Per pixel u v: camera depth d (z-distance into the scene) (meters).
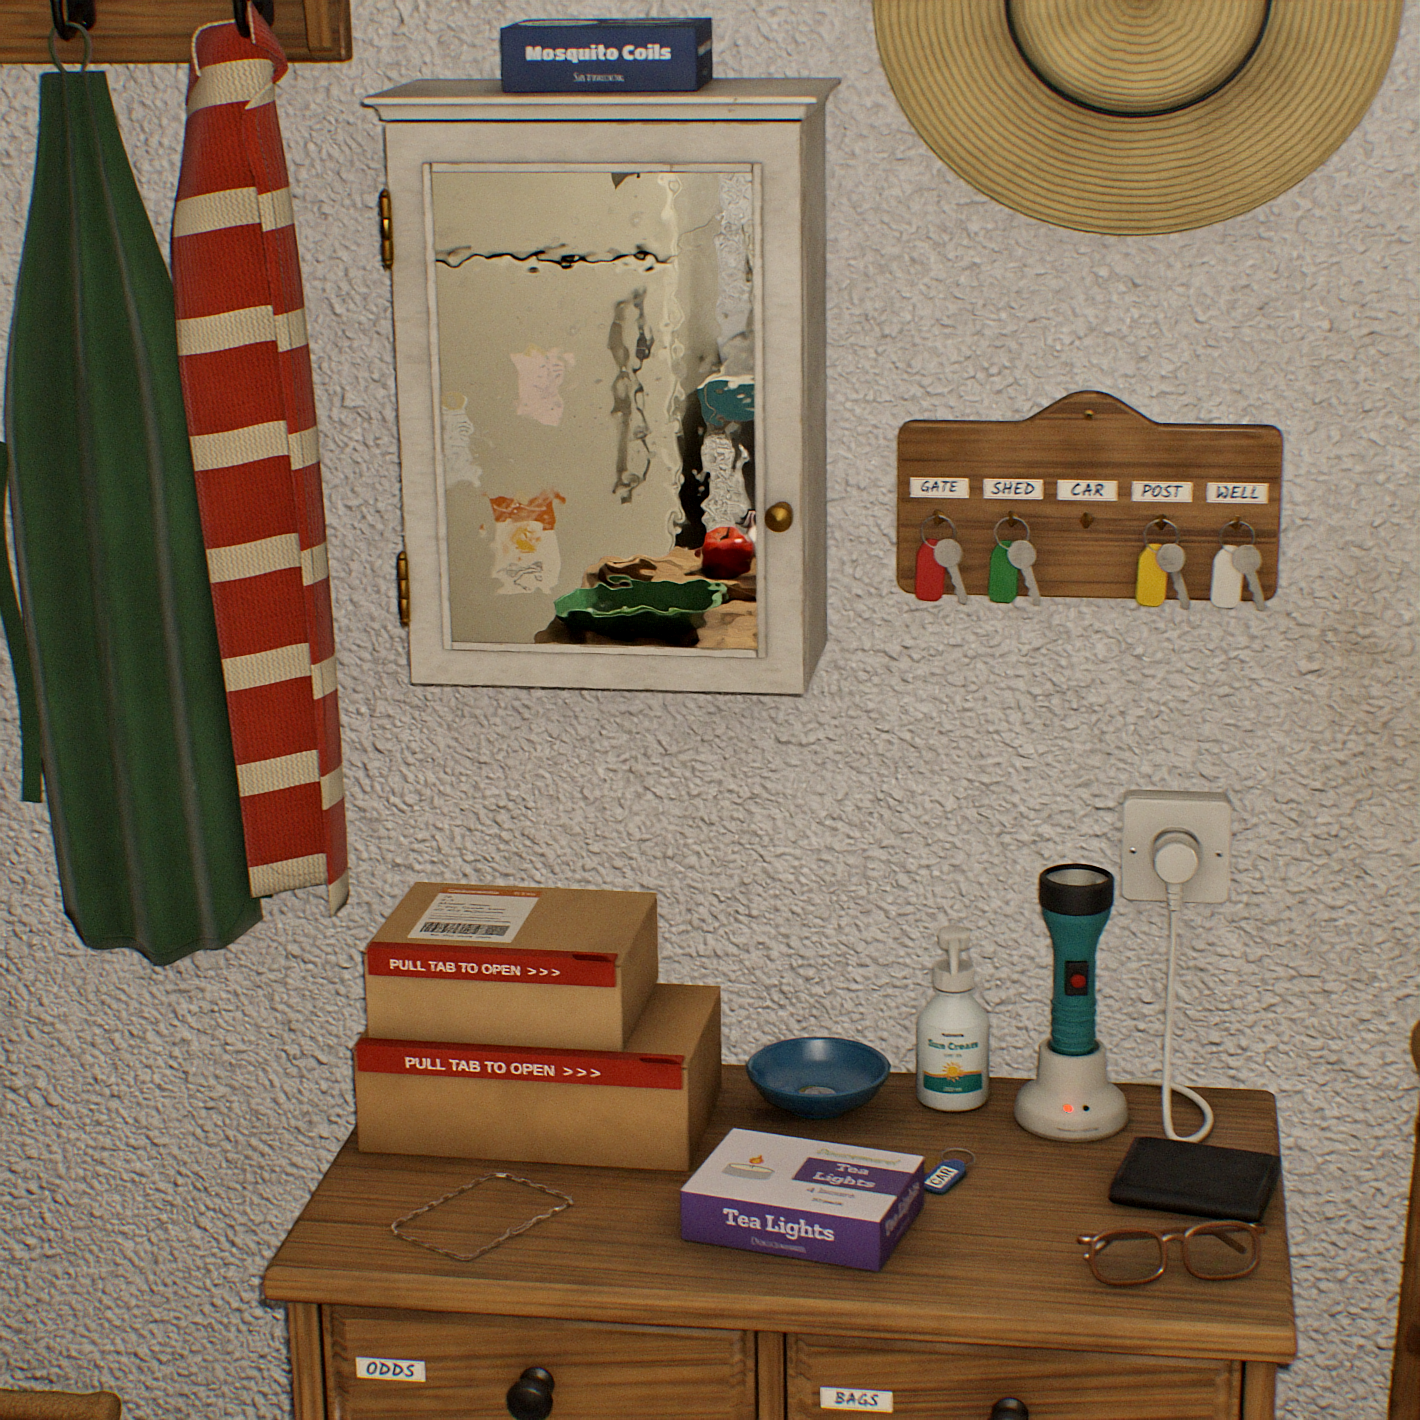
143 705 2.345
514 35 2.072
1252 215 2.159
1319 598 2.235
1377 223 2.147
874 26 2.160
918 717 2.312
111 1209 2.558
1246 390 2.197
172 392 2.250
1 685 2.427
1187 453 2.195
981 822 2.330
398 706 2.376
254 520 2.283
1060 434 2.206
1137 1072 2.372
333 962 2.454
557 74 2.076
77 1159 2.549
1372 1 2.056
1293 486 2.213
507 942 2.232
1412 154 2.129
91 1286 2.584
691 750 2.350
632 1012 2.246
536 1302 2.047
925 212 2.195
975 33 2.087
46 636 2.311
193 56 2.156
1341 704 2.256
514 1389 2.060
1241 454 2.189
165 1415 2.612
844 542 2.280
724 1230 2.091
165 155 2.271
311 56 2.202
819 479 2.206
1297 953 2.320
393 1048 2.224
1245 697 2.267
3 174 2.295
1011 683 2.293
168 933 2.400
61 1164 2.553
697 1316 2.031
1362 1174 2.367
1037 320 2.205
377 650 2.364
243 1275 2.557
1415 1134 2.303
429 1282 2.058
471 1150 2.242
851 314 2.226
